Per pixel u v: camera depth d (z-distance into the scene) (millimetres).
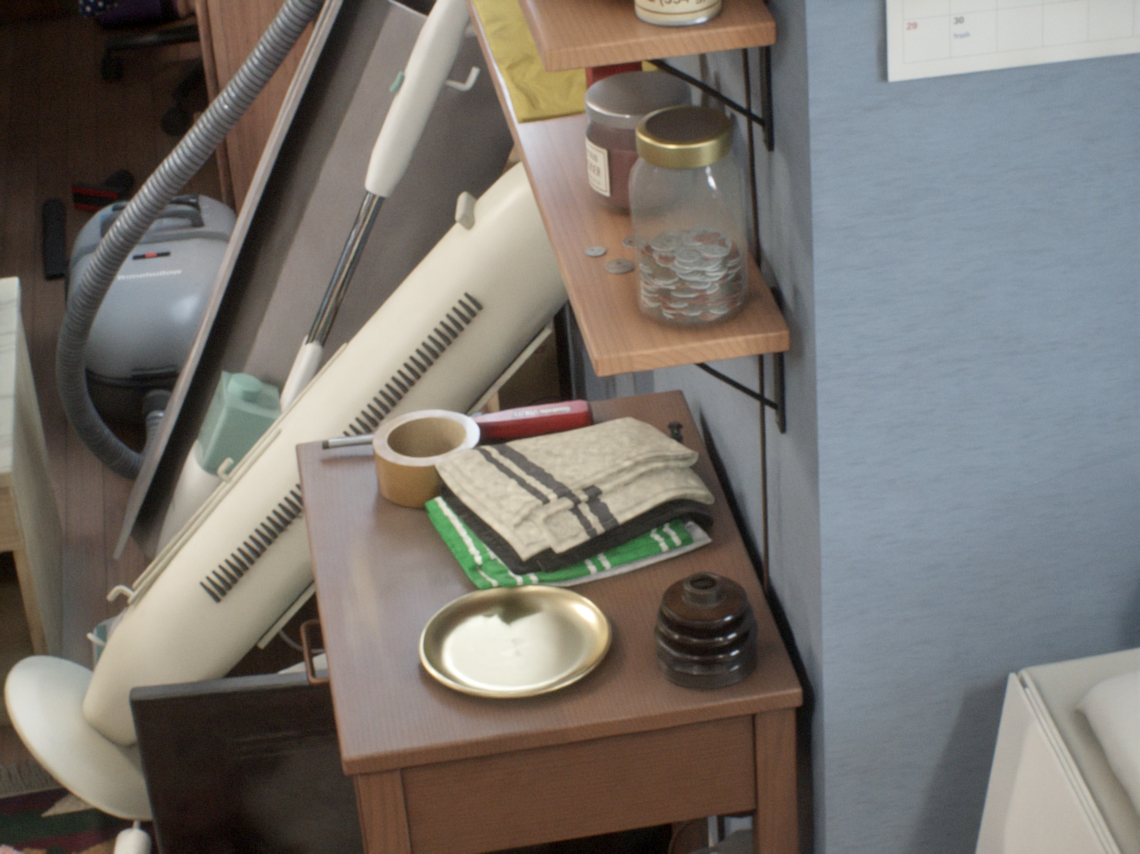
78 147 5125
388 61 3325
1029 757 2199
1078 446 2216
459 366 3077
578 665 2356
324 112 3385
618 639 2389
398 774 2298
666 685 2325
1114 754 2115
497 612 2435
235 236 3480
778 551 2423
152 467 3525
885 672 2299
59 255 4687
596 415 2724
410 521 2577
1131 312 2159
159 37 5318
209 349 3569
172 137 5132
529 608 2437
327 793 2997
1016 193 2087
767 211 2247
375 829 2323
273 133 3453
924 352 2146
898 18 1990
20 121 5254
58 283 4640
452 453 2585
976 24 2003
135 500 3579
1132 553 2281
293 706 2933
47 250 4708
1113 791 2125
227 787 2982
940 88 2031
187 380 3471
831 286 2101
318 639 3673
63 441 4175
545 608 2435
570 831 2369
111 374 4057
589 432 2598
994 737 2356
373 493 2625
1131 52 2035
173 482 3622
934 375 2158
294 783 2986
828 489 2195
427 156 3377
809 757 2409
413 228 3432
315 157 3400
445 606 2428
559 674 2347
